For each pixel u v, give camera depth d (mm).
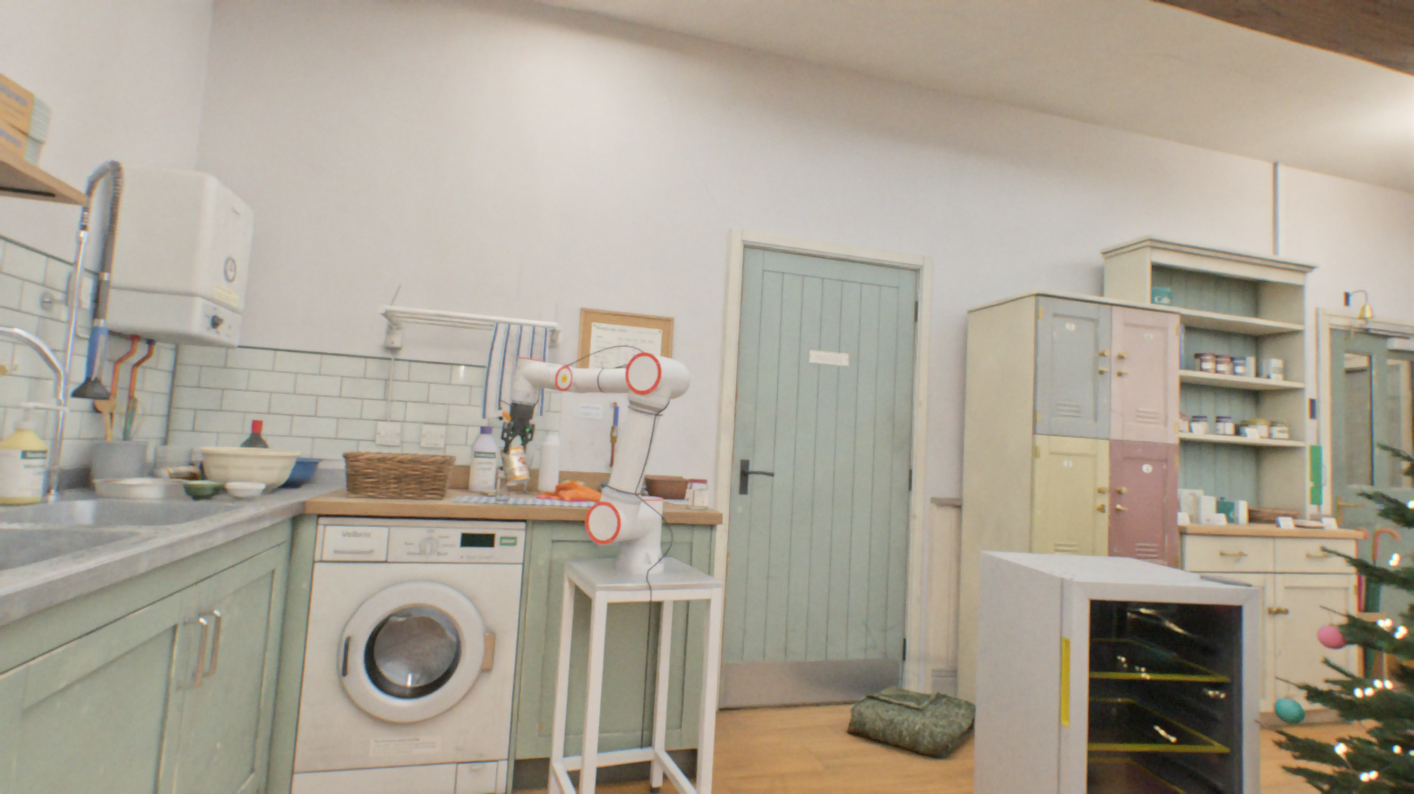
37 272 1754
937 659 3194
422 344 2716
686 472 2972
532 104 2885
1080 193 3628
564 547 2242
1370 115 3436
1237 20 2433
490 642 2129
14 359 1697
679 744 2297
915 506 3238
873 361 3248
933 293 3353
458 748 2115
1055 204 3580
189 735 1439
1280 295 3685
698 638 2335
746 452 3052
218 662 1580
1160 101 3416
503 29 2871
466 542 2154
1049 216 3565
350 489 2150
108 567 1041
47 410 1833
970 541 3161
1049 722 1696
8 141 1440
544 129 2893
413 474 2194
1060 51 3052
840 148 3262
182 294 2039
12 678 898
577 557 2251
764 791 2279
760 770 2426
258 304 2571
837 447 3173
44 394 1814
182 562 1346
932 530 3249
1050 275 3546
